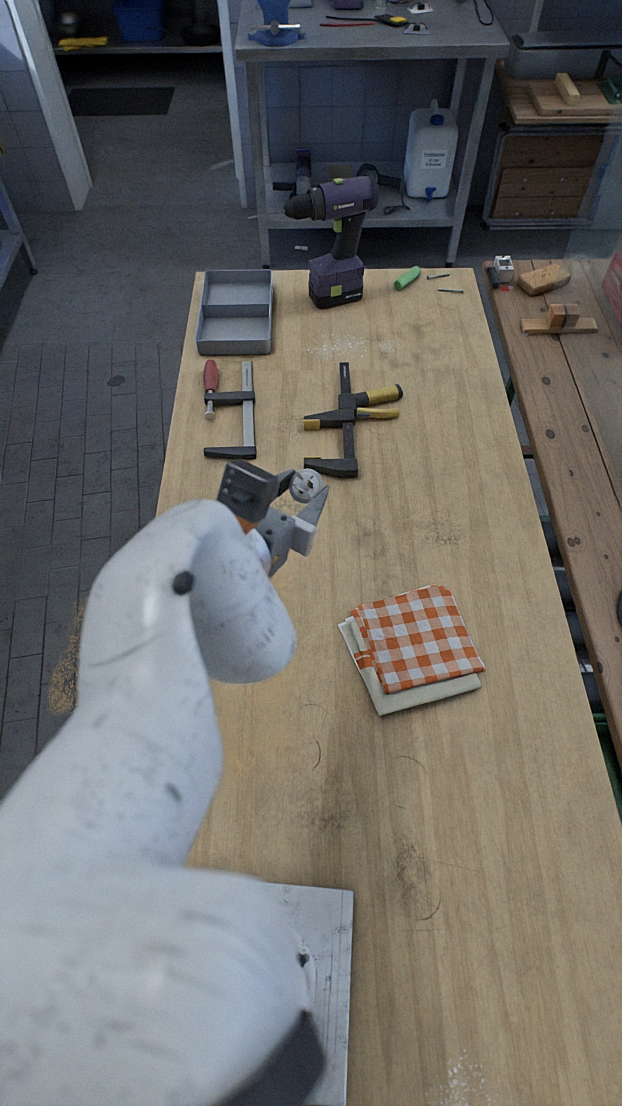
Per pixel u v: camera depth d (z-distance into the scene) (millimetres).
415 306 1376
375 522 1045
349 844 769
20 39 2538
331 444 1146
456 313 1361
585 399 1247
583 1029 665
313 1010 663
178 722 284
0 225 3071
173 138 3579
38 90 2692
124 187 3269
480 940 711
